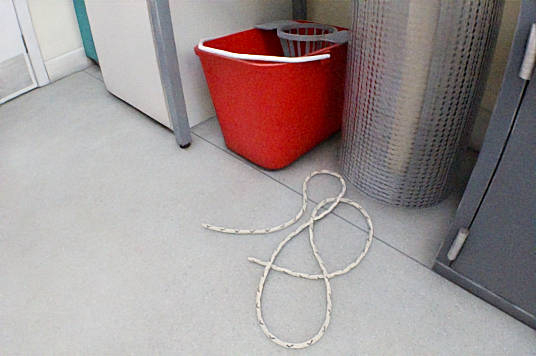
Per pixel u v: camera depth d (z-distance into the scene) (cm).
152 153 85.2
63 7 136.9
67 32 144.8
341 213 64.7
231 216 65.3
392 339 43.1
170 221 64.6
